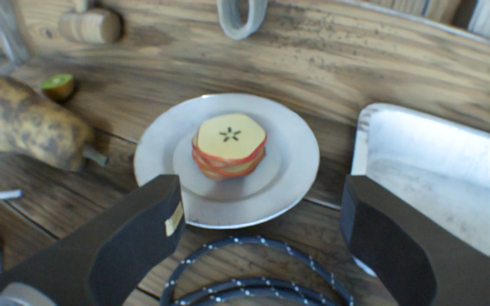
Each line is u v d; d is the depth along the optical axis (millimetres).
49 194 280
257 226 262
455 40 234
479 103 262
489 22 217
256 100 361
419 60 264
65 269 70
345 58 298
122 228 89
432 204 271
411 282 80
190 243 249
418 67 269
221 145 283
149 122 359
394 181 292
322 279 228
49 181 292
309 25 289
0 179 292
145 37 382
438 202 273
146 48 395
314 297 212
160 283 223
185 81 411
